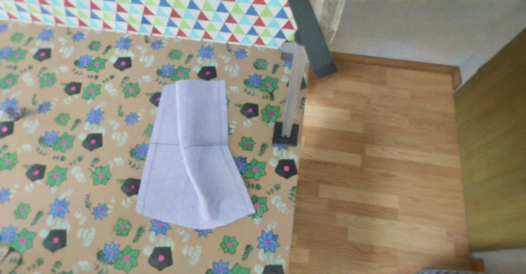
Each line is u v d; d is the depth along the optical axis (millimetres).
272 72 862
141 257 680
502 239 1303
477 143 1554
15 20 948
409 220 1575
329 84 1896
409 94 1861
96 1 823
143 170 757
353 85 1891
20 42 919
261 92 838
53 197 734
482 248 1415
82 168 762
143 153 775
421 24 1605
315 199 1625
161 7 809
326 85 1894
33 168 764
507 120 1368
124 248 687
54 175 756
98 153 776
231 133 792
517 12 1427
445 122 1785
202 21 835
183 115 792
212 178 739
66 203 728
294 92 589
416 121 1791
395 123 1788
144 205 719
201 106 809
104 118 815
